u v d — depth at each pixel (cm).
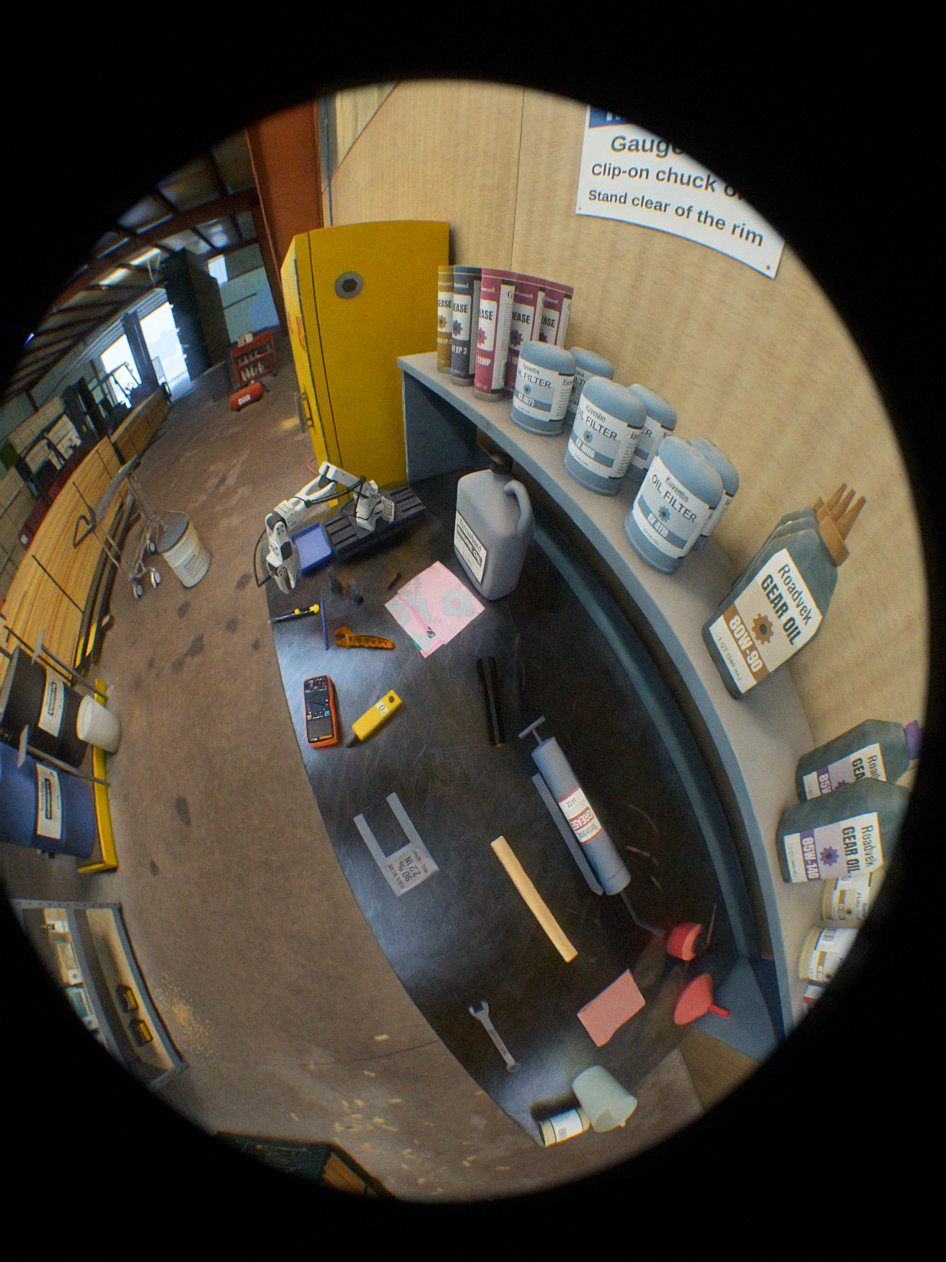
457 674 65.9
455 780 56.4
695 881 41.7
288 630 69.8
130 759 122.6
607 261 23.5
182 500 239.5
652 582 29.0
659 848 47.5
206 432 321.9
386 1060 64.4
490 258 43.7
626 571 30.5
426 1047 70.8
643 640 62.4
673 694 56.8
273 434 279.9
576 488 35.3
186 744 134.3
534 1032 30.2
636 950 36.9
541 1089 20.0
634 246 16.9
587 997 33.2
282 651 67.4
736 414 21.8
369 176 38.9
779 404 13.4
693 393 27.4
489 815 53.5
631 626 61.3
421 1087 54.4
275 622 70.7
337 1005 80.6
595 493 35.1
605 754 58.0
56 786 56.5
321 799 53.8
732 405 21.7
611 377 34.8
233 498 228.7
